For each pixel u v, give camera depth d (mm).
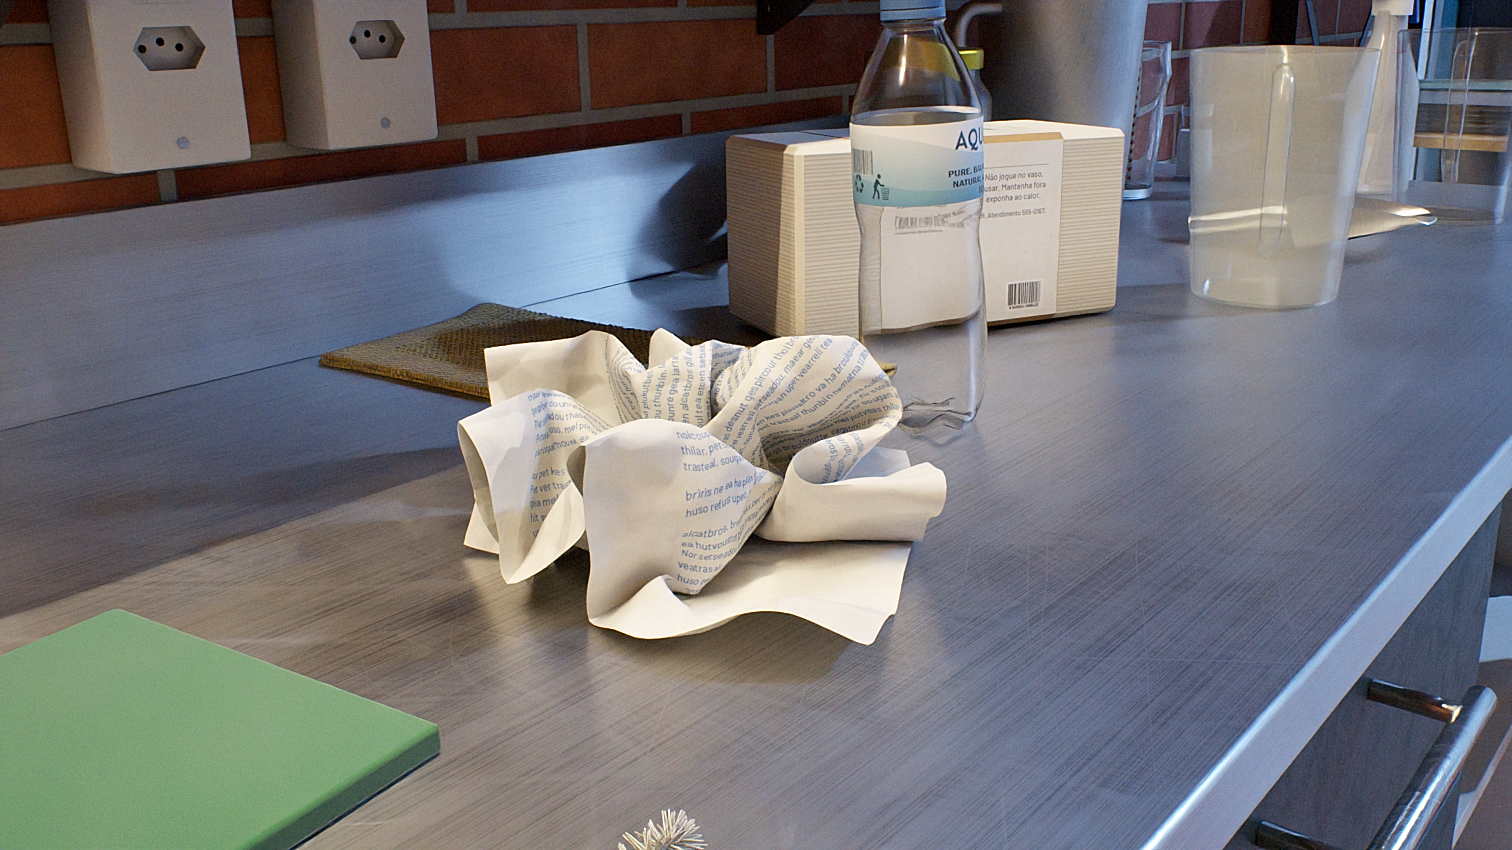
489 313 855
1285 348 766
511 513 461
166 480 586
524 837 331
